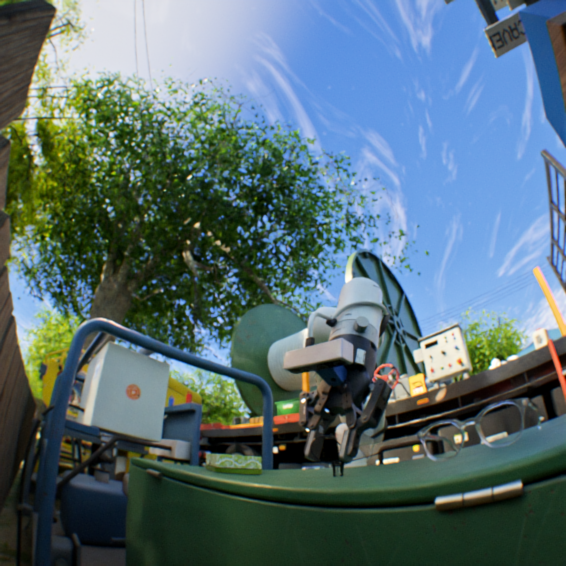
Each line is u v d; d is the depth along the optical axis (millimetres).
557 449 84
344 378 355
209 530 209
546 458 85
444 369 1990
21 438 1133
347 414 315
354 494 150
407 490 130
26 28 69
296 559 143
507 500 88
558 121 268
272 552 157
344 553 127
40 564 198
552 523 64
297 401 2991
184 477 276
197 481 258
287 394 4578
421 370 3830
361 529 131
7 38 62
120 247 9916
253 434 3043
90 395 550
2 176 150
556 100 242
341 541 134
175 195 8847
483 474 106
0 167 139
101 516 597
